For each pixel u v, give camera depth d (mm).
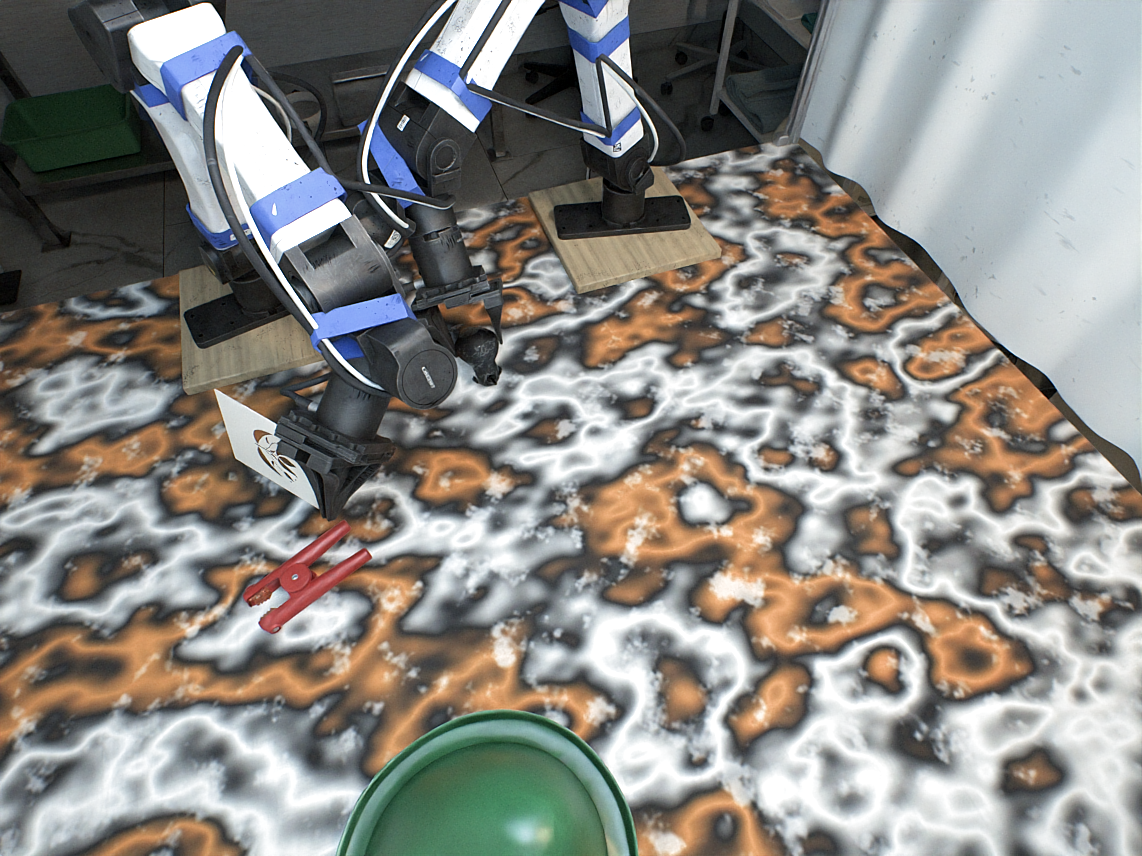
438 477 749
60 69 2396
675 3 2975
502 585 676
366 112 2375
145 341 864
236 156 502
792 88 2503
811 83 1049
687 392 822
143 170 2192
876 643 644
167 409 801
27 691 614
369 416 594
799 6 2154
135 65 515
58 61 2375
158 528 710
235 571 683
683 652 638
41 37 2306
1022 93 770
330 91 2393
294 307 505
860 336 878
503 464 759
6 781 571
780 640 645
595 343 868
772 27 2906
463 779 490
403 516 720
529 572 684
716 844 548
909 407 810
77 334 871
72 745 588
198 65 485
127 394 814
